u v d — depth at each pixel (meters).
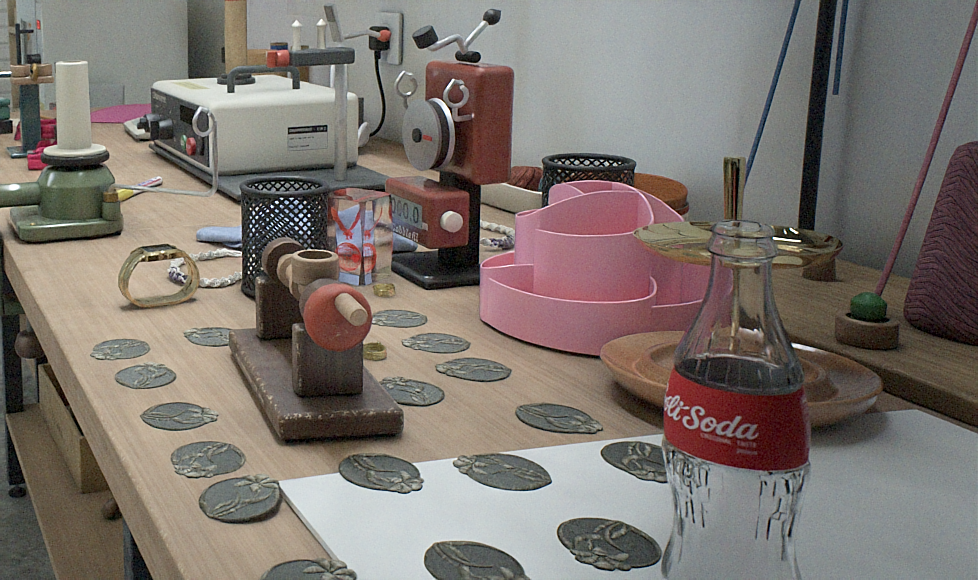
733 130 1.142
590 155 1.097
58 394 2.224
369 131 1.759
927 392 0.736
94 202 1.226
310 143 1.510
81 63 1.224
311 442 0.689
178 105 1.608
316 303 0.673
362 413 0.686
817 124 1.006
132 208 1.370
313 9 2.127
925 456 0.661
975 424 0.711
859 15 1.004
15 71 1.727
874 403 0.745
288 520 0.595
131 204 1.394
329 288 0.676
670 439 0.496
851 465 0.649
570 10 1.373
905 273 0.982
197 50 2.890
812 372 0.730
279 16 2.305
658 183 1.182
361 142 1.739
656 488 0.619
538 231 0.865
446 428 0.706
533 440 0.688
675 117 1.216
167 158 1.682
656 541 0.565
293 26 1.392
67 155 1.221
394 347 0.853
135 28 2.583
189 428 0.712
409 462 0.647
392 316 0.925
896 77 0.976
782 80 1.082
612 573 0.536
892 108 0.981
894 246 0.796
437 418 0.721
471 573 0.533
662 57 1.228
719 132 1.159
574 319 0.825
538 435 0.695
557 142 1.414
